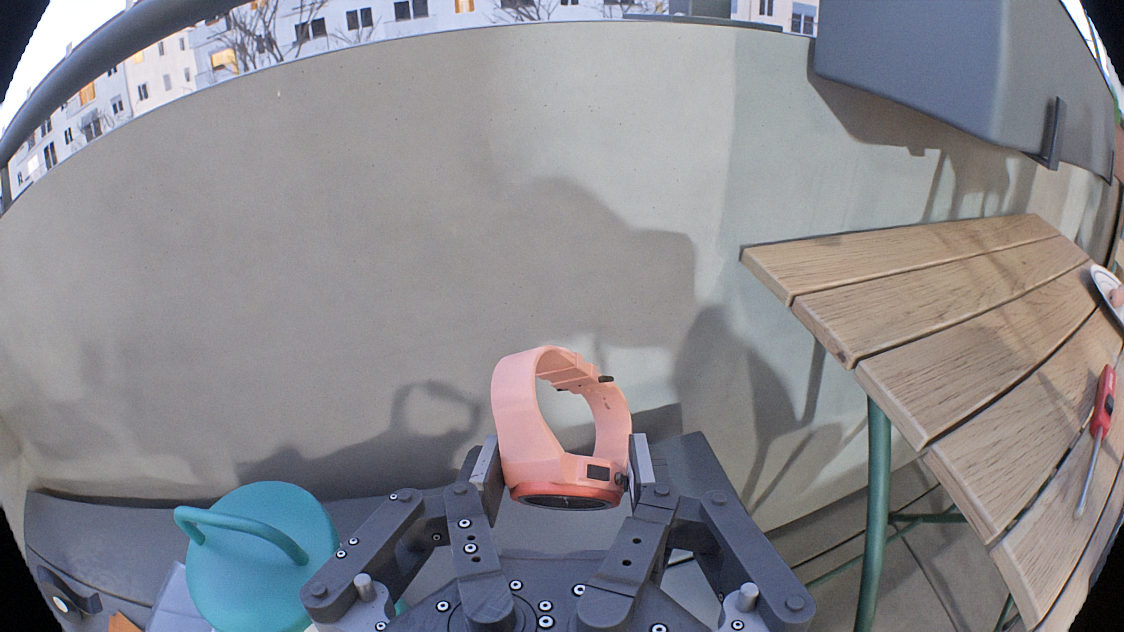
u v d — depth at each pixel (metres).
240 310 0.309
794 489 0.755
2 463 0.198
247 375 0.343
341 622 0.095
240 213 0.269
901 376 0.242
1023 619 0.099
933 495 0.841
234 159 0.248
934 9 0.166
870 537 0.337
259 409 0.367
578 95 0.287
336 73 0.239
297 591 0.166
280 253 0.294
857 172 0.375
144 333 0.291
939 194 0.421
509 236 0.335
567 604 0.100
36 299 0.225
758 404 0.544
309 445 0.406
